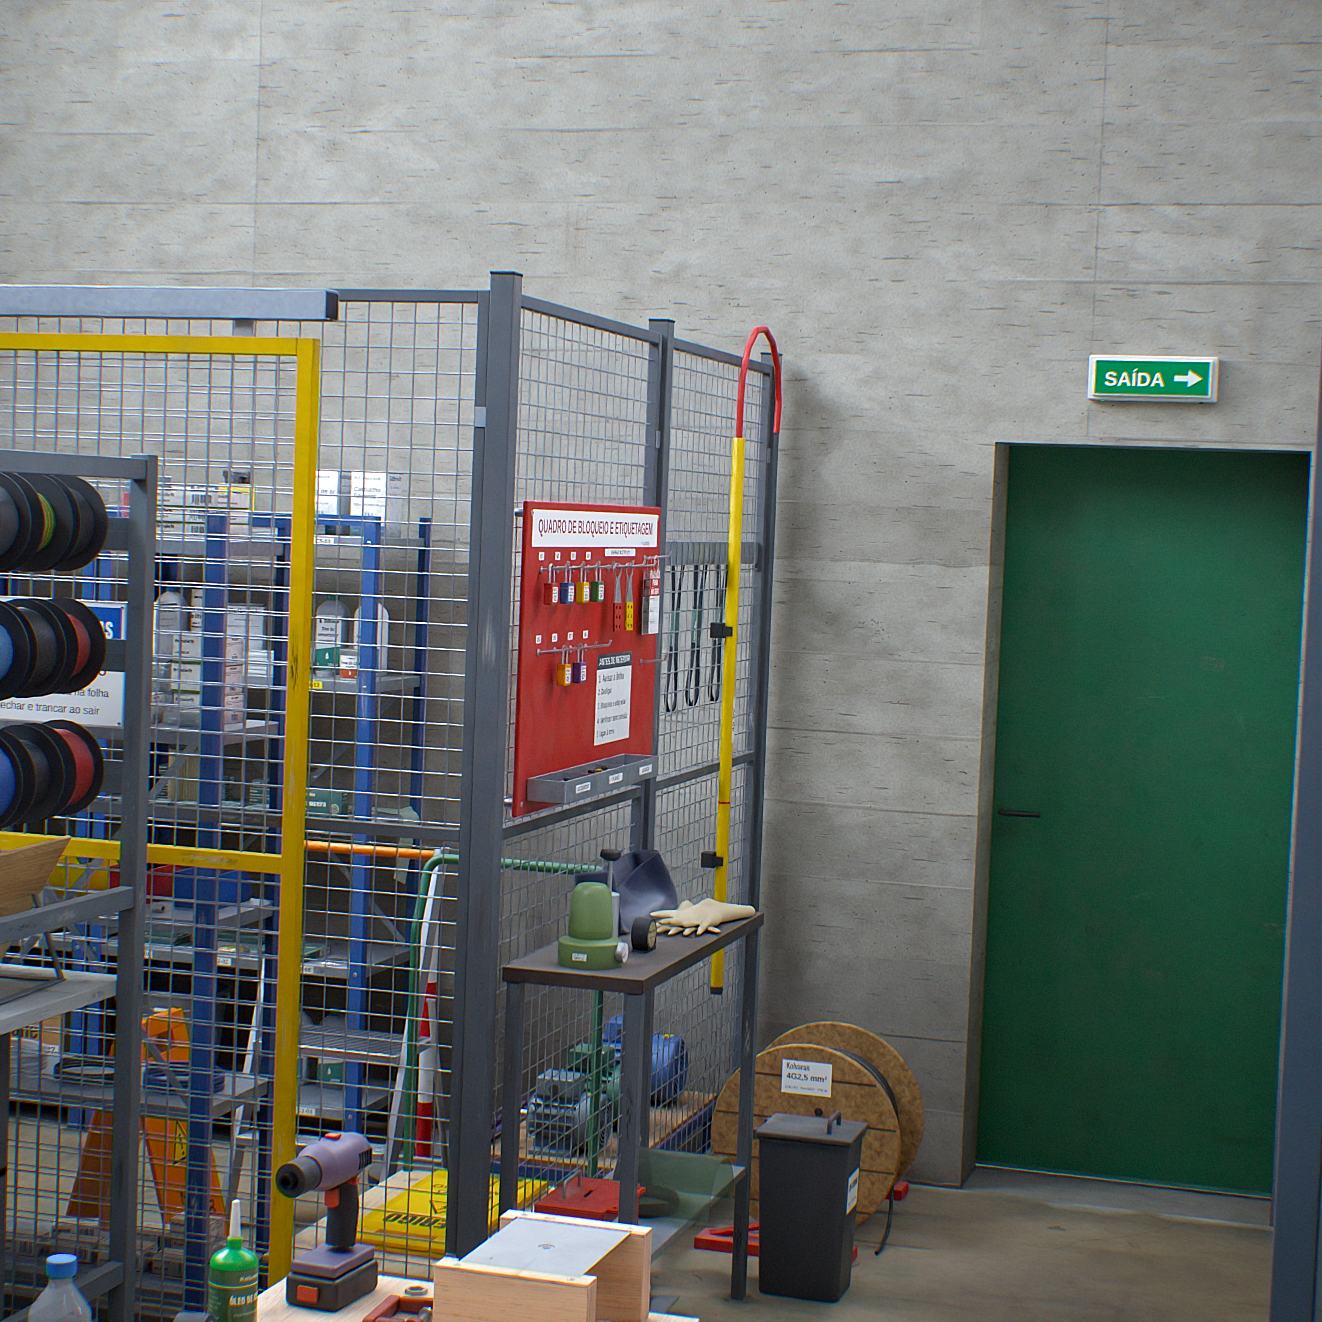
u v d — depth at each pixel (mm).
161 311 4999
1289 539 6870
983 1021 7177
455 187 7228
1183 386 6596
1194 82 6605
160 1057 5261
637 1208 5262
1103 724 7040
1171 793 6993
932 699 6881
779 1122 5967
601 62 7083
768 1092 6402
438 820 7328
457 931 4966
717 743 6581
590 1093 5987
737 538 6413
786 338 6959
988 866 7092
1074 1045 7103
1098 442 6719
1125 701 7019
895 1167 6312
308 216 7367
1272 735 6905
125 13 7514
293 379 7404
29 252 7644
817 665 6973
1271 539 6884
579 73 7103
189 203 7479
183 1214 5107
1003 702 7121
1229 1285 6125
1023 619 7094
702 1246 6251
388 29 7268
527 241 7170
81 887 5299
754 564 6840
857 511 6921
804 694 6987
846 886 6975
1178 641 6969
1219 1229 6619
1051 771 7089
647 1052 5897
